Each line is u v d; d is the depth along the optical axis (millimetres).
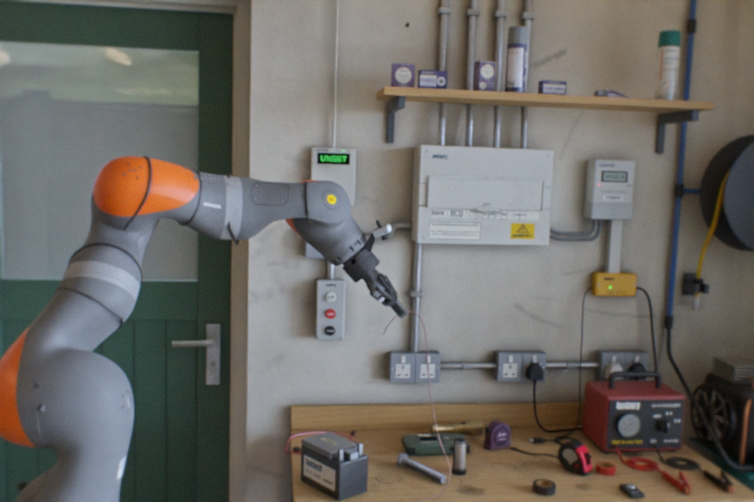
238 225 1543
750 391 2064
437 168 2054
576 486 1830
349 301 2166
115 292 1355
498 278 2219
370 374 2201
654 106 2003
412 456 1989
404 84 1973
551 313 2255
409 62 2109
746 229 2104
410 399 2226
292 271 2134
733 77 2245
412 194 2154
